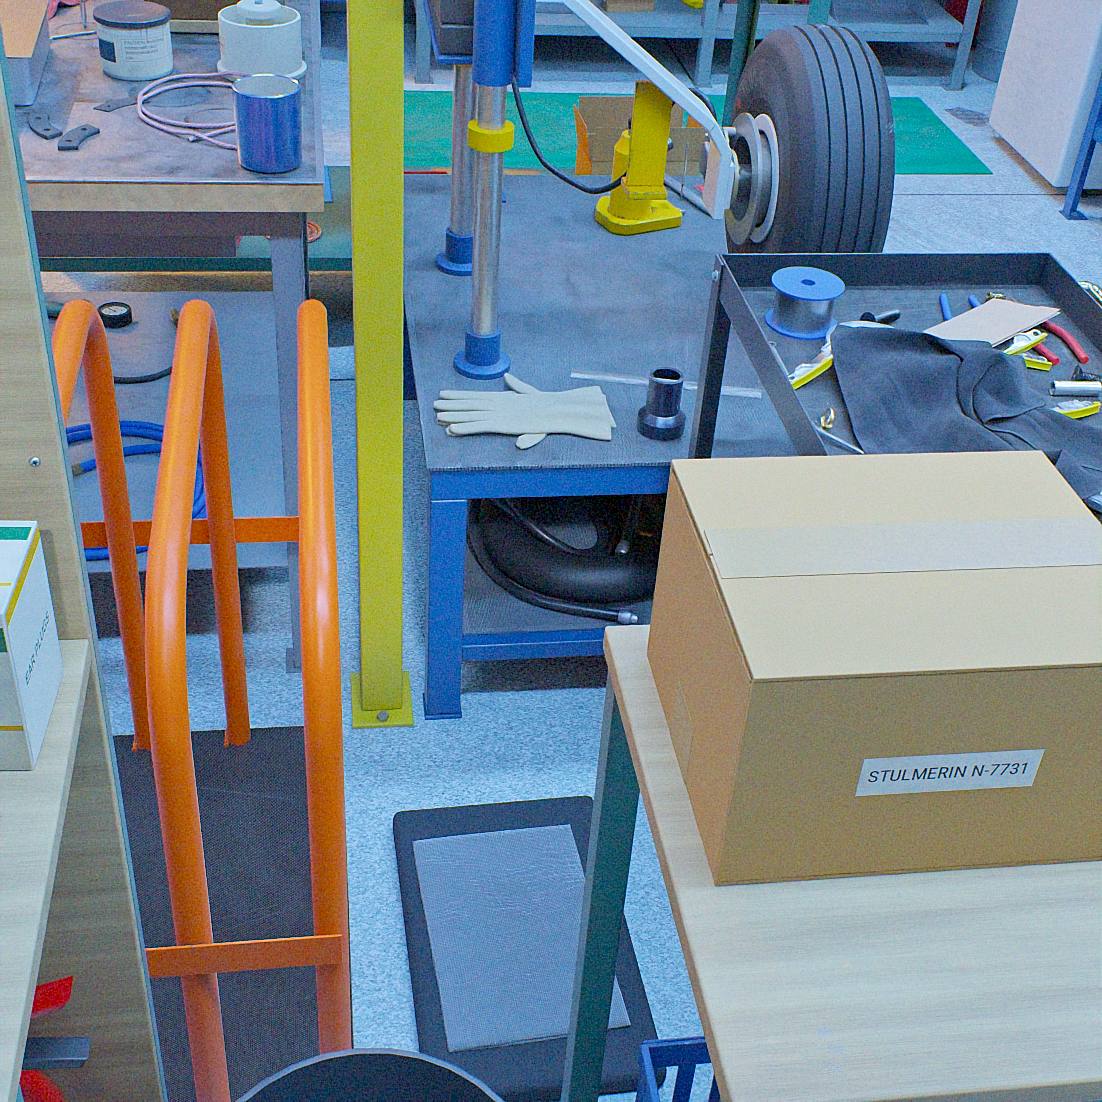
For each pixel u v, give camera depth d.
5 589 0.830
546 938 1.834
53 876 0.836
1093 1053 0.817
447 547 2.016
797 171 2.045
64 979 1.050
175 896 1.340
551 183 2.736
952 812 0.886
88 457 2.349
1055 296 1.736
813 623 0.838
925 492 0.956
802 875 0.901
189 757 1.251
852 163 2.025
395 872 1.955
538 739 2.178
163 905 1.880
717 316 1.739
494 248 2.034
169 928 1.851
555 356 2.197
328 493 1.343
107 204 1.766
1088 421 1.510
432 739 2.164
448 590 2.061
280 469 2.356
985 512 0.941
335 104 4.278
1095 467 1.432
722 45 4.967
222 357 2.636
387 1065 1.257
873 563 0.885
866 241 2.073
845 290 1.725
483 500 2.337
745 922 0.875
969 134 4.410
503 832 1.972
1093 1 3.759
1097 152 3.948
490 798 2.075
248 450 2.395
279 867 1.942
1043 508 0.949
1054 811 0.899
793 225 2.072
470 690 2.257
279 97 1.739
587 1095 1.388
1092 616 0.860
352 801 2.054
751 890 0.895
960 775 0.867
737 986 0.837
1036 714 0.846
